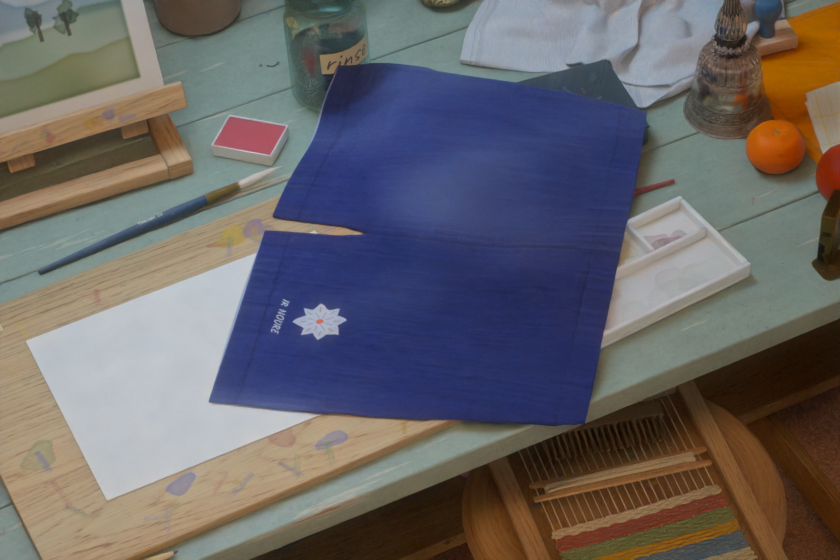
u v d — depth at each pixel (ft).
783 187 6.029
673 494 6.458
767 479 6.531
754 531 6.339
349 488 5.329
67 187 6.129
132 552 5.182
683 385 6.778
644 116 6.150
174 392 5.552
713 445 6.590
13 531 5.289
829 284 5.741
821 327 8.016
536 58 6.494
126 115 6.089
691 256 5.821
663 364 5.568
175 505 5.282
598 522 6.396
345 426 5.438
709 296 5.736
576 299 5.672
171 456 5.394
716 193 6.027
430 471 5.376
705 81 6.122
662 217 5.939
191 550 5.215
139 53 6.151
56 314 5.791
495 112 6.199
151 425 5.474
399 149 6.138
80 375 5.616
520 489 6.564
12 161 6.166
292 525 5.268
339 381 5.535
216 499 5.289
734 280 5.750
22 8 5.994
